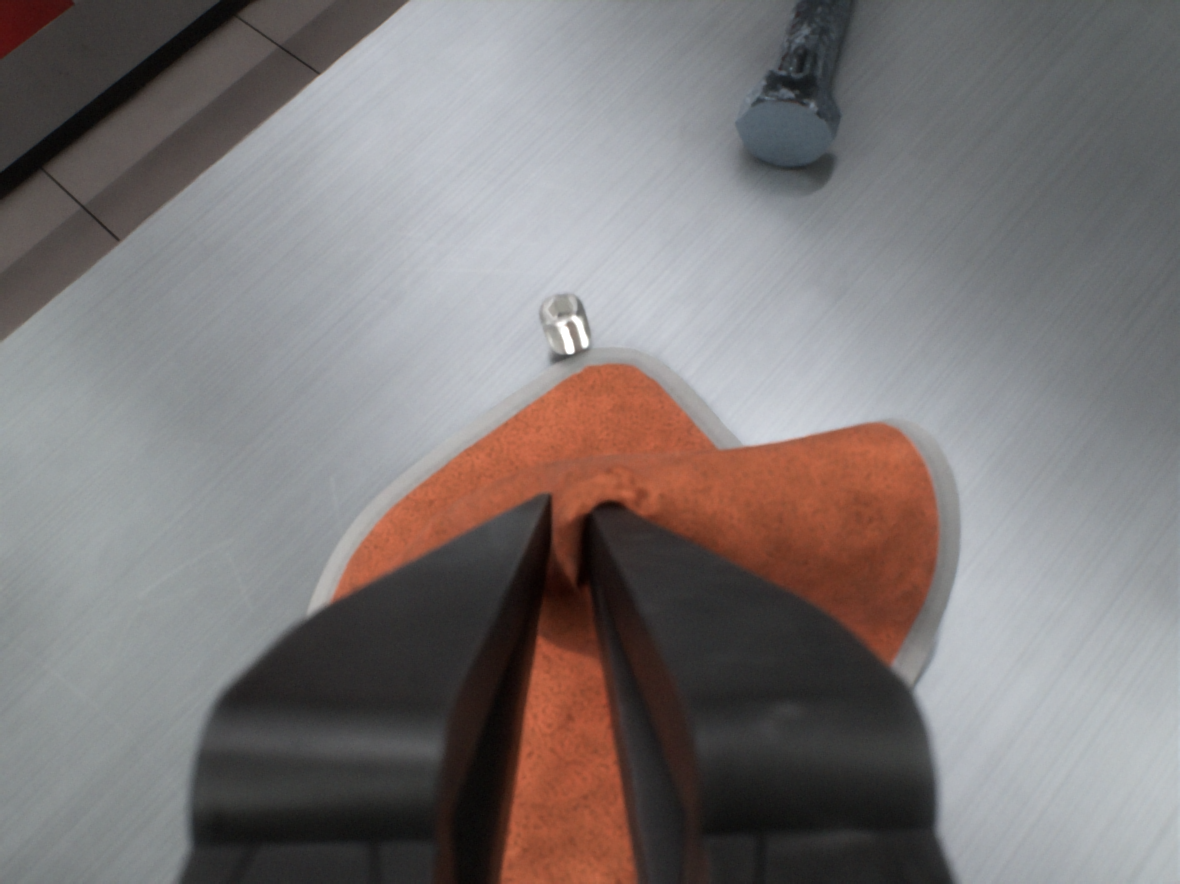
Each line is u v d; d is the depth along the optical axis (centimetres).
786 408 20.9
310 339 23.4
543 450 20.9
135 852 18.6
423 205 24.8
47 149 154.9
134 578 21.2
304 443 22.2
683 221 23.4
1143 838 16.4
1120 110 23.1
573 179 24.5
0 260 148.2
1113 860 16.3
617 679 11.7
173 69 162.0
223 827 6.8
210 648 20.3
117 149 155.3
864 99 24.3
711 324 22.0
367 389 22.6
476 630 8.7
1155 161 22.3
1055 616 18.2
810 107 21.7
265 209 25.5
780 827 7.0
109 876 18.5
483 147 25.4
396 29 27.9
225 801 6.8
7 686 20.5
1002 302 21.3
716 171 24.0
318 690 7.3
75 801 19.2
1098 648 17.8
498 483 16.0
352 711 7.1
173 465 22.4
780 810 6.9
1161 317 20.6
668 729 8.0
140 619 20.8
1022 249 21.8
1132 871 16.2
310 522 21.2
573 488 13.3
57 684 20.4
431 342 22.9
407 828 6.8
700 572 10.3
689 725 7.1
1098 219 21.9
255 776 6.8
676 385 21.2
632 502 13.1
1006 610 18.4
